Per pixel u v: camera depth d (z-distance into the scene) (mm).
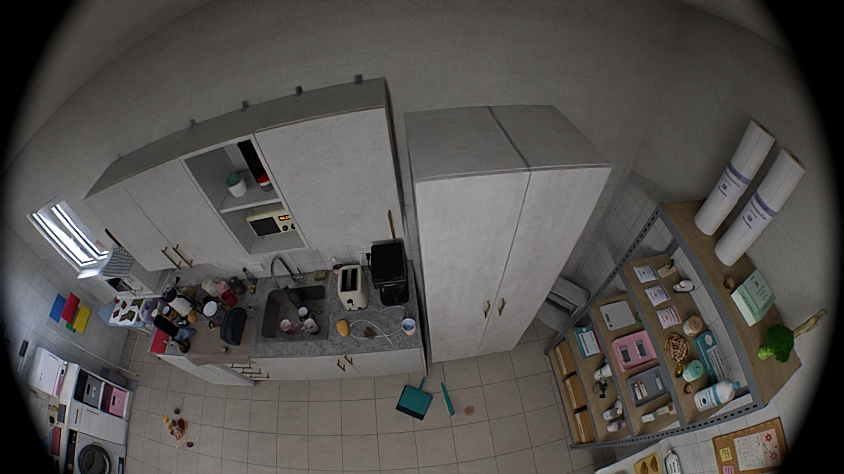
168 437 1836
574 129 1019
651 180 1337
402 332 1640
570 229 1100
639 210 1485
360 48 924
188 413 2034
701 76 789
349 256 1875
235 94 965
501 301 1526
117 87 740
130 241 1080
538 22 874
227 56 835
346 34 874
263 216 1234
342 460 1868
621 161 1451
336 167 980
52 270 1504
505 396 2128
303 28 827
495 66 1024
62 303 1553
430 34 909
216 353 1571
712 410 722
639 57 949
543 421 1954
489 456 1833
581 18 844
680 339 946
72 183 984
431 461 1847
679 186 1126
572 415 1863
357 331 1659
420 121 1094
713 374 790
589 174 876
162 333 1655
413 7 824
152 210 970
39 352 1068
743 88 581
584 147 933
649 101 1131
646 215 1427
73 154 859
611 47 931
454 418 2055
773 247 586
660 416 1085
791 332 370
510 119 1075
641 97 1117
